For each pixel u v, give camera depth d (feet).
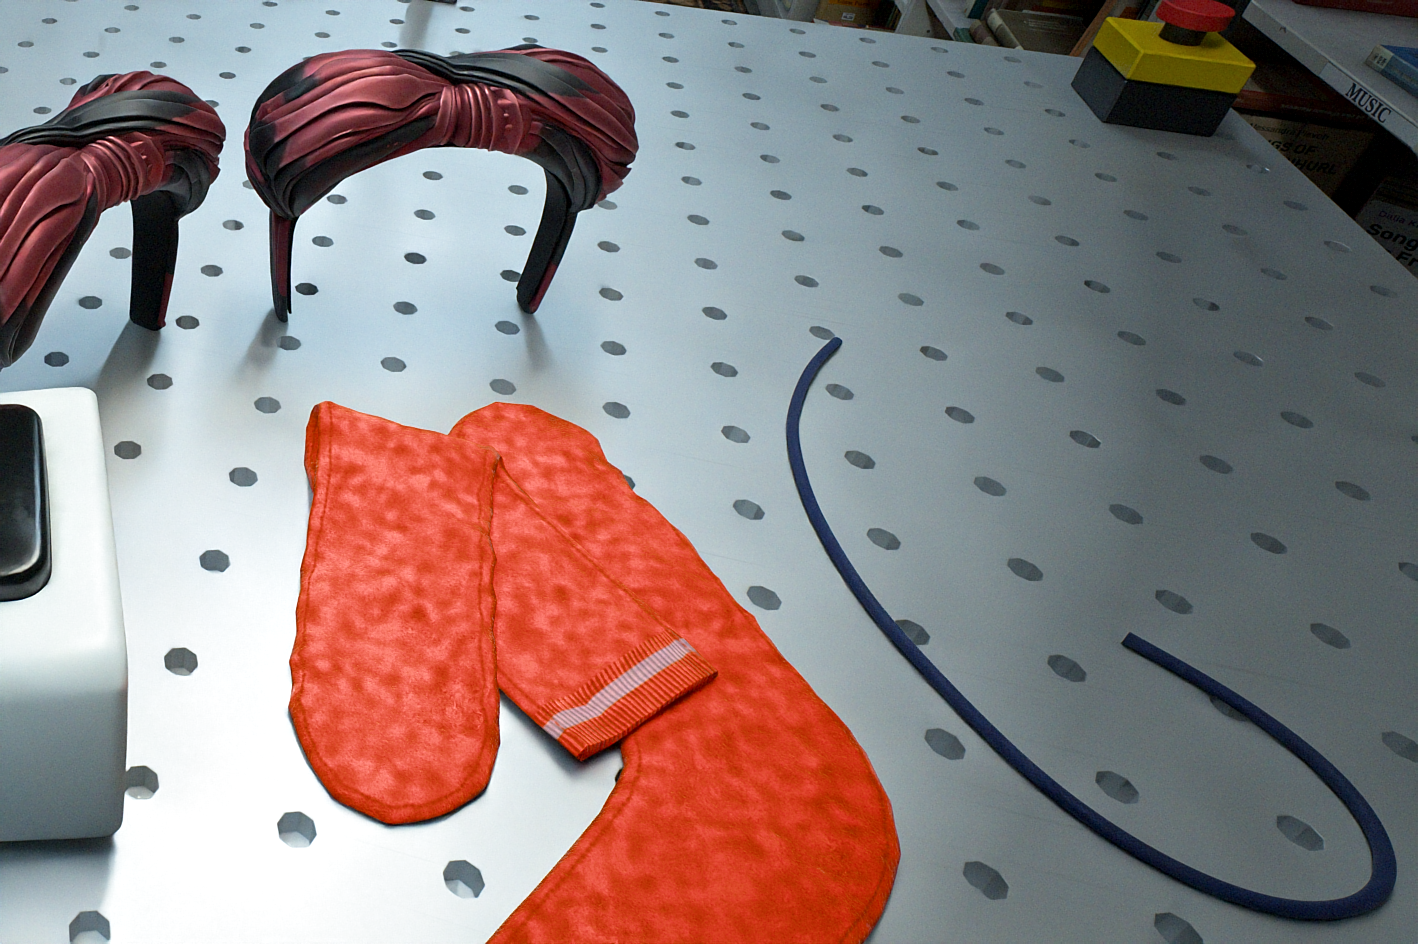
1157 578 1.532
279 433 1.714
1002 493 1.670
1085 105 2.762
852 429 1.761
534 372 1.852
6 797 1.078
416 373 1.841
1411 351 1.974
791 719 1.311
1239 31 4.257
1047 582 1.520
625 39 3.013
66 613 1.037
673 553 1.499
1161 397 1.877
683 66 2.880
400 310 2.015
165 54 2.842
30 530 1.072
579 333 1.943
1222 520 1.625
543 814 1.230
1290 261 2.204
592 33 3.040
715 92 2.758
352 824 1.214
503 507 1.542
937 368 1.894
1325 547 1.588
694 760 1.264
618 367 1.870
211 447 1.684
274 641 1.404
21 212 1.357
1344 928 1.156
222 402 1.768
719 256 2.156
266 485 1.623
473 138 1.716
